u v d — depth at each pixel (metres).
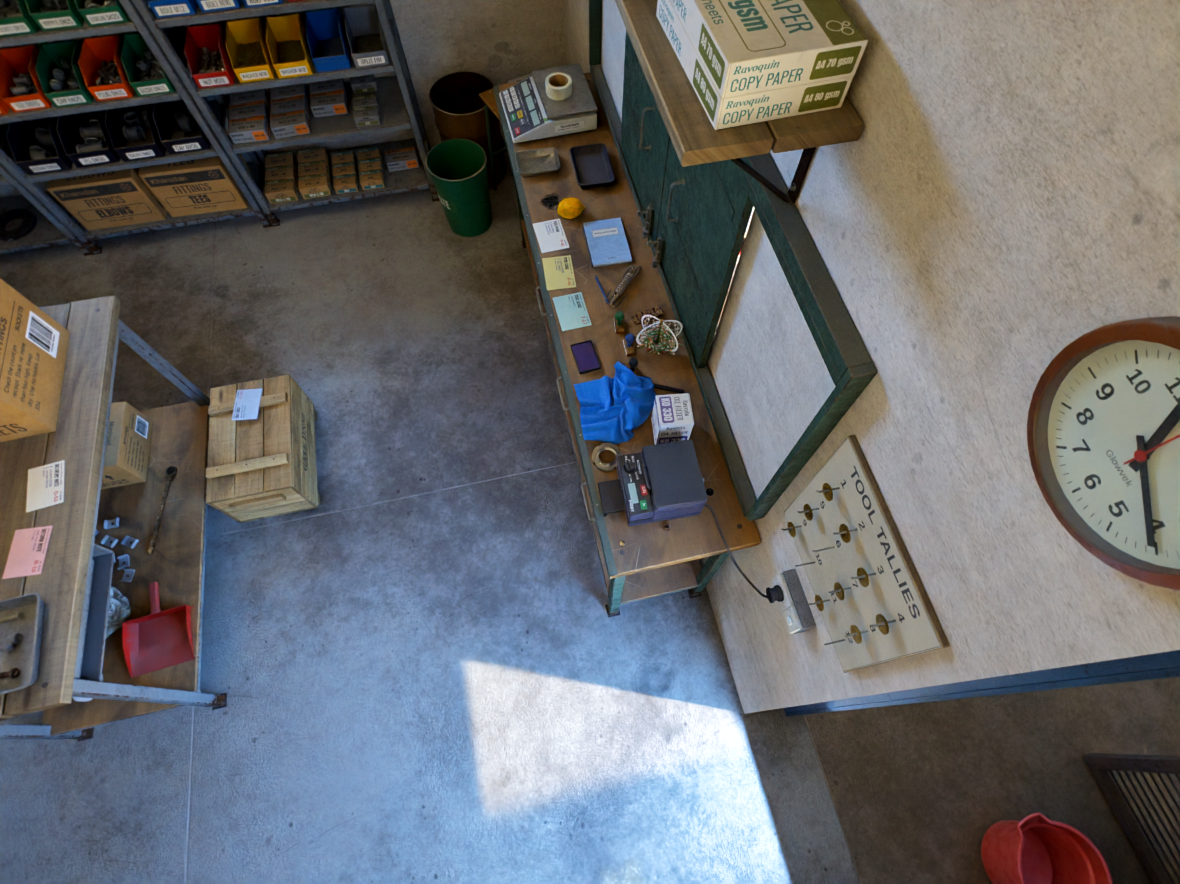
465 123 3.218
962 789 2.330
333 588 2.626
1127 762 2.175
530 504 2.797
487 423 2.971
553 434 2.949
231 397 2.675
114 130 2.959
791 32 0.878
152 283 3.308
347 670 2.487
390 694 2.450
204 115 2.870
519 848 2.235
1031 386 0.746
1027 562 0.809
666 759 2.363
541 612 2.593
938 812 2.297
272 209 3.396
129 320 3.204
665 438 1.878
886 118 0.907
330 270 3.359
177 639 2.337
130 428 2.570
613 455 1.916
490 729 2.400
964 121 0.766
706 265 1.693
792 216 1.205
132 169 3.116
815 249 1.169
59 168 2.946
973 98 0.745
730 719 2.425
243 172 3.165
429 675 2.482
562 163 2.459
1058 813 2.300
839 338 1.083
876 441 1.106
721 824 2.273
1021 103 0.682
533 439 2.937
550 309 2.152
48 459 1.934
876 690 1.298
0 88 2.638
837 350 1.079
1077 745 2.399
